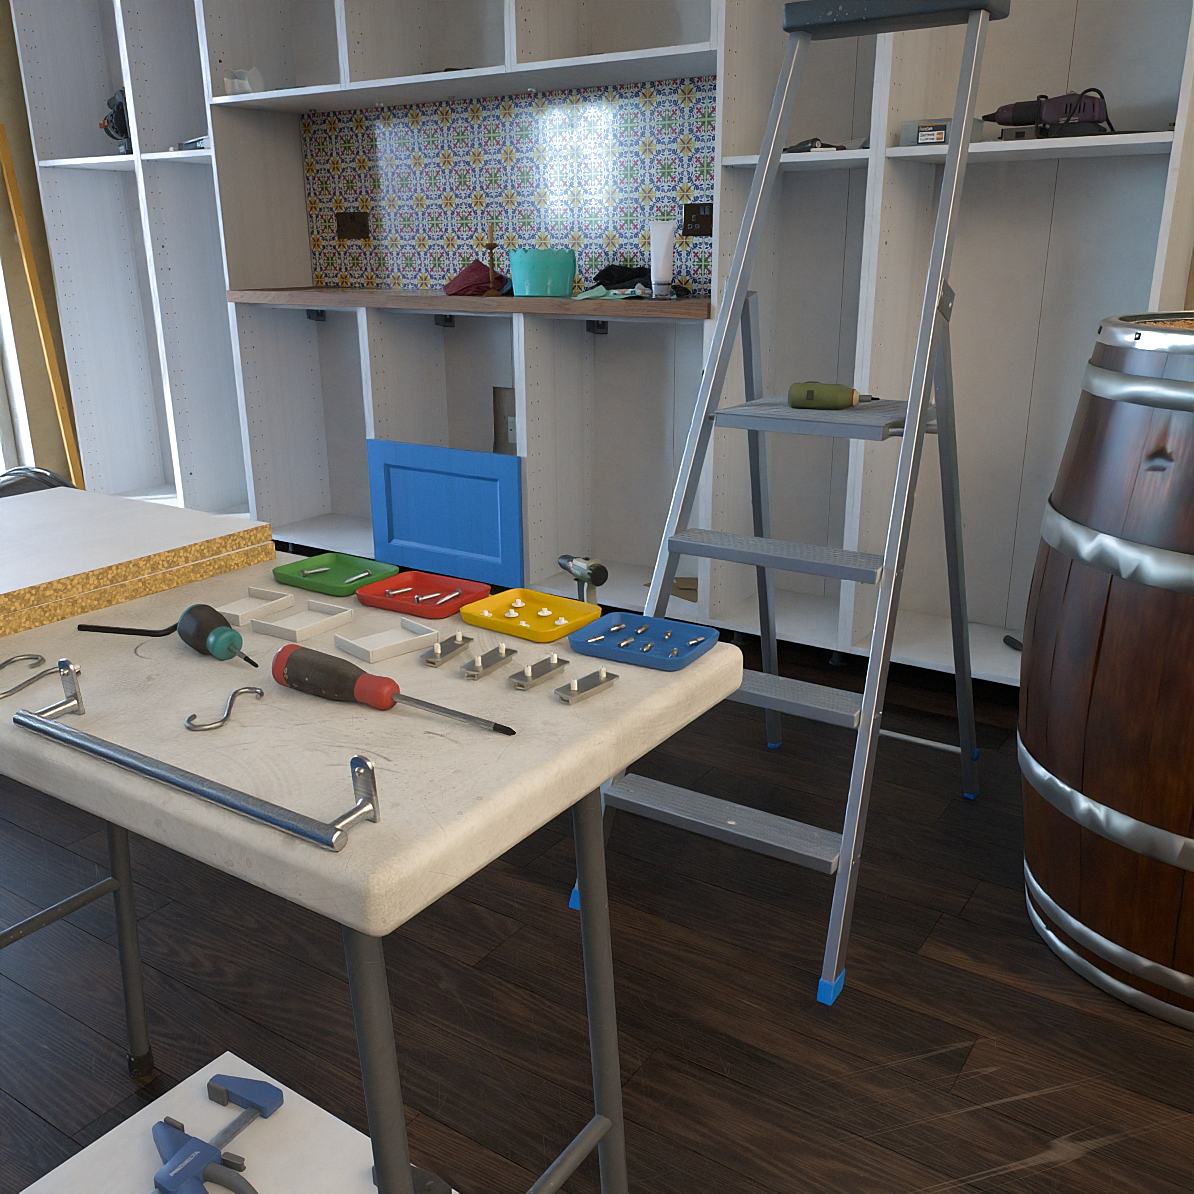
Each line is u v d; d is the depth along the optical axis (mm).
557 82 3108
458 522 3412
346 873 594
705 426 1874
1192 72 2108
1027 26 2546
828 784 2304
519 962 1743
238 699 811
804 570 1721
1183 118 2134
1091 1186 1329
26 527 1160
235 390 4273
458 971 1722
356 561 1127
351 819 622
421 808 652
